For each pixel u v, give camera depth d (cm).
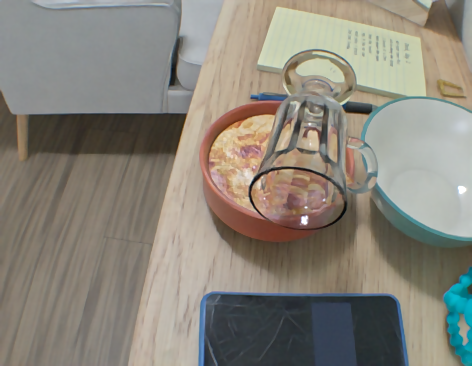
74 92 124.9
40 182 140.4
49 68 116.8
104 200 140.0
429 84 54.7
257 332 33.4
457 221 42.0
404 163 44.6
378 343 33.9
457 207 42.9
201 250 38.0
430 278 39.0
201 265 37.2
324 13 60.8
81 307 118.8
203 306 34.1
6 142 148.0
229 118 40.5
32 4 100.0
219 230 39.3
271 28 55.8
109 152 151.2
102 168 147.0
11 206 133.5
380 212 42.5
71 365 108.7
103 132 156.0
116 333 116.3
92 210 137.3
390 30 60.6
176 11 109.1
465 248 41.3
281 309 34.7
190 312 34.7
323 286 37.4
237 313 34.1
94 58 116.5
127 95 128.3
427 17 61.6
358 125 48.7
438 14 65.7
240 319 33.8
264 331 33.5
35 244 127.4
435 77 55.7
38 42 109.4
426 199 43.0
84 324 116.1
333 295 35.9
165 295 35.2
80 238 131.1
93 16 106.1
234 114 40.8
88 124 157.3
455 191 44.1
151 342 32.8
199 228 39.1
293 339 33.4
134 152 152.5
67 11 103.6
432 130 44.4
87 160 148.1
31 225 130.9
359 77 52.2
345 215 41.8
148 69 121.8
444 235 33.8
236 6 59.4
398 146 44.2
